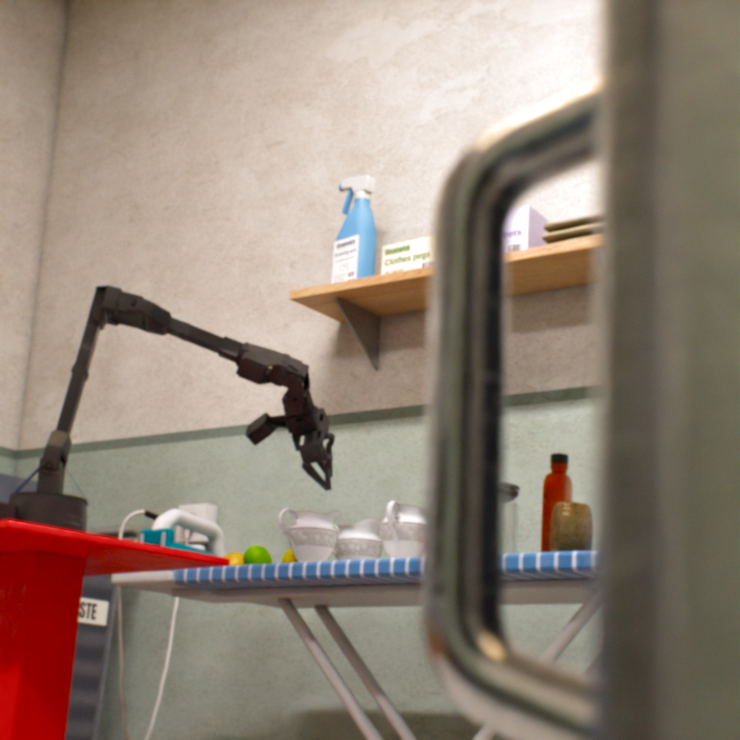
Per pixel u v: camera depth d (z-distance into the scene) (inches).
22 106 151.24
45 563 90.55
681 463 3.92
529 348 113.54
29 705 88.36
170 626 127.90
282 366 96.67
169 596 128.84
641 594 7.71
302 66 135.65
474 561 12.86
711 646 3.75
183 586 104.71
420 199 123.56
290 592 101.24
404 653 113.26
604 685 7.71
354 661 103.61
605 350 8.20
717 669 3.73
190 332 96.91
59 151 153.24
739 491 3.81
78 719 121.01
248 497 126.41
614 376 8.12
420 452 117.07
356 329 119.57
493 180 13.67
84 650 122.14
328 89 132.99
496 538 13.04
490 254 13.59
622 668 7.67
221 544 113.88
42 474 92.36
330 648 117.43
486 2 124.73
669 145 4.20
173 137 143.55
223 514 127.58
